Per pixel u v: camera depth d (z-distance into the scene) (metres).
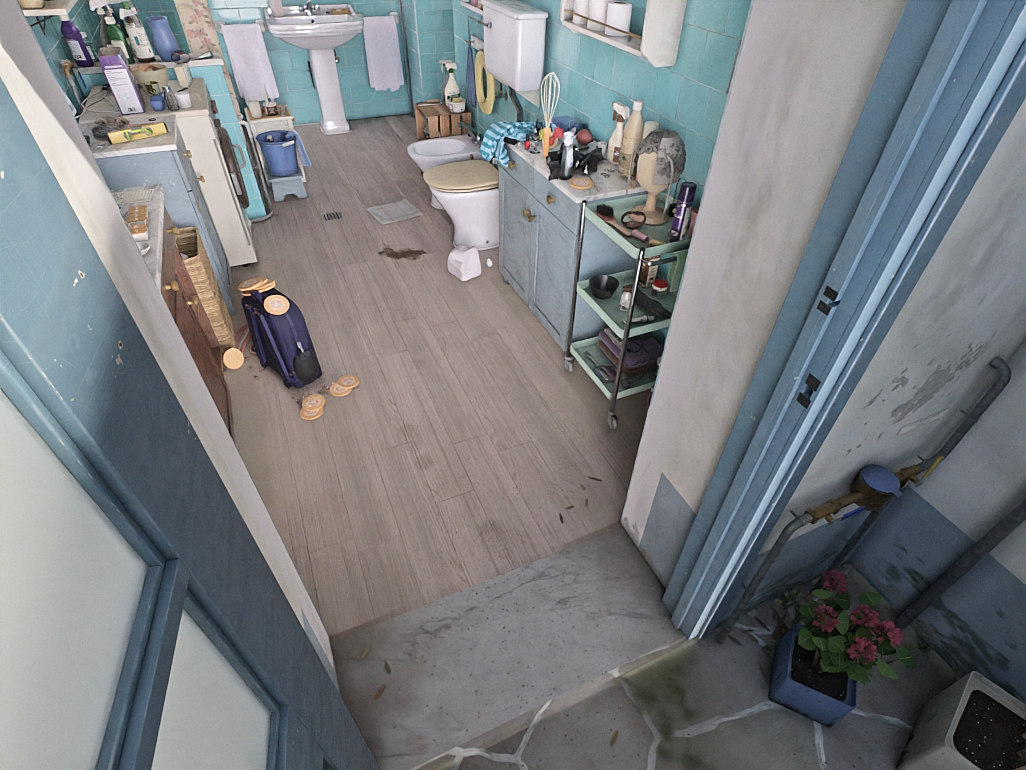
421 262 3.311
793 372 1.019
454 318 2.900
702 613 1.575
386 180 4.183
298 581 1.391
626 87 2.264
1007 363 1.307
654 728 1.517
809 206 0.951
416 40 4.616
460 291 3.090
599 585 1.821
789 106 0.936
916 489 1.605
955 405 1.347
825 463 1.229
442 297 3.042
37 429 0.306
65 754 0.292
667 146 1.848
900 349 1.019
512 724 1.515
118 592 0.363
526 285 2.812
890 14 0.758
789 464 1.146
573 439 2.293
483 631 1.700
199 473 0.479
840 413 1.061
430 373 2.575
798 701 1.511
